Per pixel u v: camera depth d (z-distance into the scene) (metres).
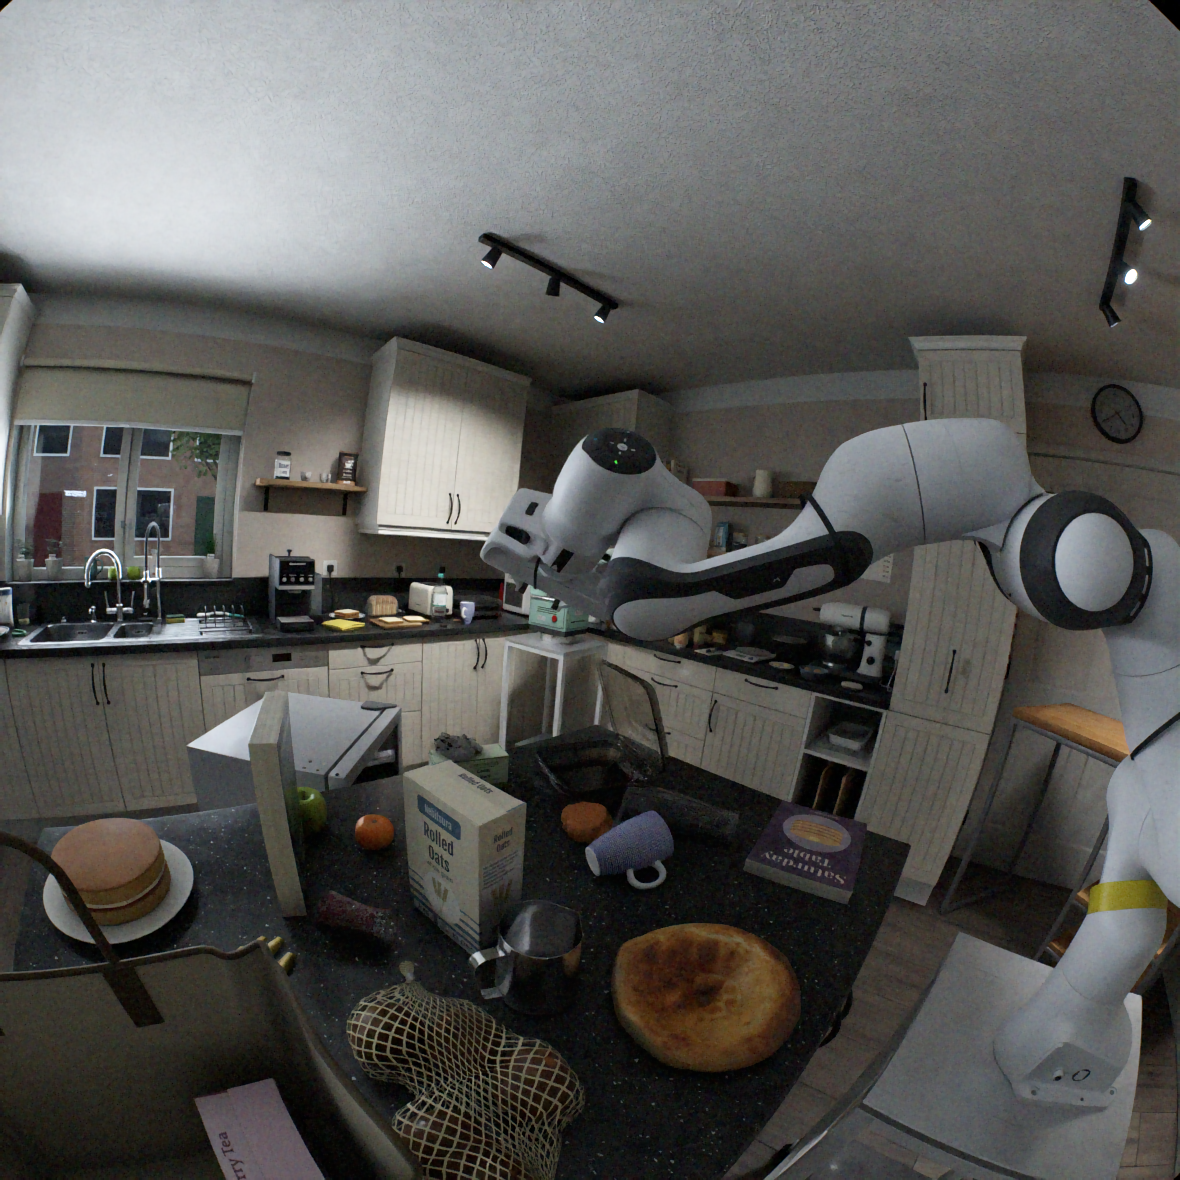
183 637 1.570
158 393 1.635
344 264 1.563
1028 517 0.261
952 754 1.471
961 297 1.227
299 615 2.076
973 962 0.412
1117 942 0.182
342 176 1.009
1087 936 0.224
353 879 0.561
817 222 1.114
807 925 0.530
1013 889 1.461
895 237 1.055
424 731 2.420
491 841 0.445
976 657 1.421
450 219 1.319
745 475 2.751
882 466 0.328
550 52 0.607
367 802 0.767
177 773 1.524
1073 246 0.671
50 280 0.951
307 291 1.754
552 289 1.689
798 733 1.965
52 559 1.389
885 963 1.238
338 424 2.380
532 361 2.774
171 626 1.720
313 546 2.406
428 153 0.962
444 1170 0.166
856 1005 1.072
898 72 0.448
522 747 1.098
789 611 2.581
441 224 1.347
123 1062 0.113
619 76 0.677
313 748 1.033
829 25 0.393
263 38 0.394
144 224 0.926
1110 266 0.624
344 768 0.970
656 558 0.429
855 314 1.624
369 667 2.157
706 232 1.308
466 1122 0.213
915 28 0.306
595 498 0.446
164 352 1.610
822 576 0.362
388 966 0.423
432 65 0.623
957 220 0.854
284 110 0.663
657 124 0.835
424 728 2.418
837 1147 0.253
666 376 2.828
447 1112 0.220
